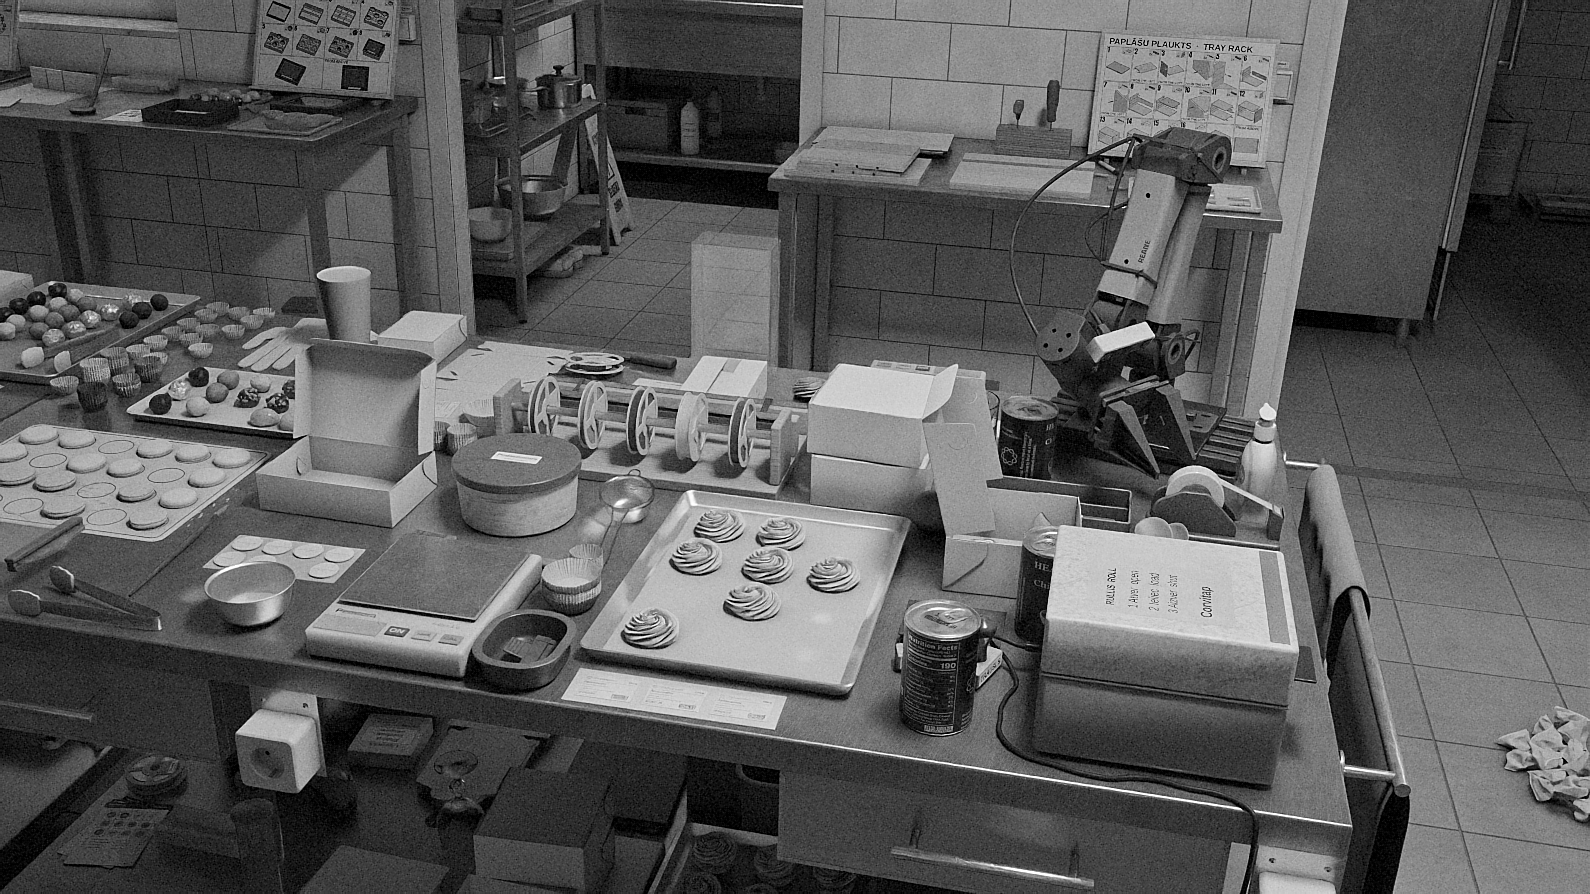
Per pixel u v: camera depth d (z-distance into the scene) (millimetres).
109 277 4798
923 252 4173
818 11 3968
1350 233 5113
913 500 1919
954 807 1496
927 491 1884
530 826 1977
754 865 2115
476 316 5293
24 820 2340
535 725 1534
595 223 6439
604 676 1562
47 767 2465
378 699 1566
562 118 5445
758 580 1750
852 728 1493
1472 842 2769
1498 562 3795
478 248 5308
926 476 1904
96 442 2063
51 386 2182
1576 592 3663
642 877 2100
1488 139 6725
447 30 4265
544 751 2544
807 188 3550
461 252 4529
